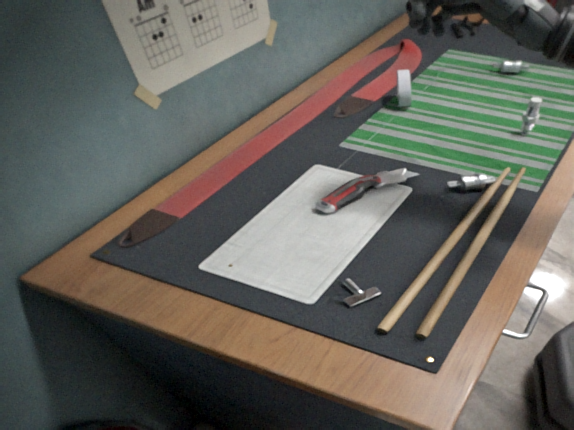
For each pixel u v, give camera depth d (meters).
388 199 0.722
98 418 0.909
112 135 0.659
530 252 0.658
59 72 0.560
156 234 0.670
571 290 1.590
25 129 0.556
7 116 0.533
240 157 0.794
